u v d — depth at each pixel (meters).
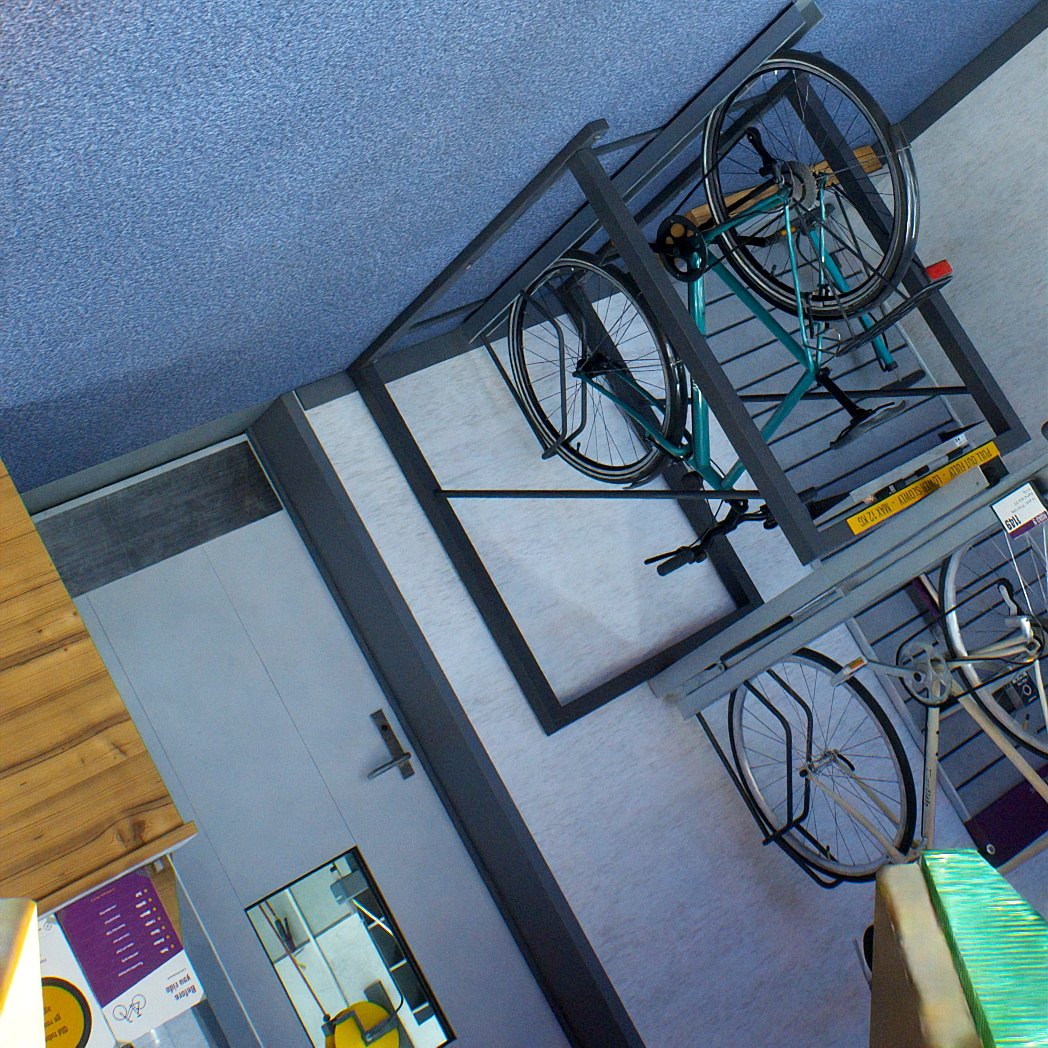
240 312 5.470
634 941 6.149
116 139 4.050
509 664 6.368
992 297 7.654
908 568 5.790
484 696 6.294
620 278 6.336
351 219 5.278
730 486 6.225
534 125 5.403
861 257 5.617
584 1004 6.076
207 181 4.508
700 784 6.525
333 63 4.300
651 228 7.134
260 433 6.554
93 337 5.016
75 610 4.948
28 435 5.428
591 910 6.128
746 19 5.578
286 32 4.034
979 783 7.037
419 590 6.358
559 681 6.450
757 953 6.336
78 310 4.792
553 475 6.815
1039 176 7.406
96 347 5.094
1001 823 6.967
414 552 6.414
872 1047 0.098
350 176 4.982
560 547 6.692
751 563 7.049
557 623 6.548
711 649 6.373
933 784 5.928
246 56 4.032
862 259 5.613
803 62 5.680
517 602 6.512
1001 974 0.088
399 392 6.671
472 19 4.501
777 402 7.412
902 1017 0.091
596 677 6.524
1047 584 7.643
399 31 4.339
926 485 5.736
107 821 4.745
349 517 6.355
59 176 4.061
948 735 7.070
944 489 5.635
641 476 6.460
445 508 6.459
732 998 6.220
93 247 4.492
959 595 7.401
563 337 6.518
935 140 7.674
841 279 7.625
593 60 5.191
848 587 5.986
